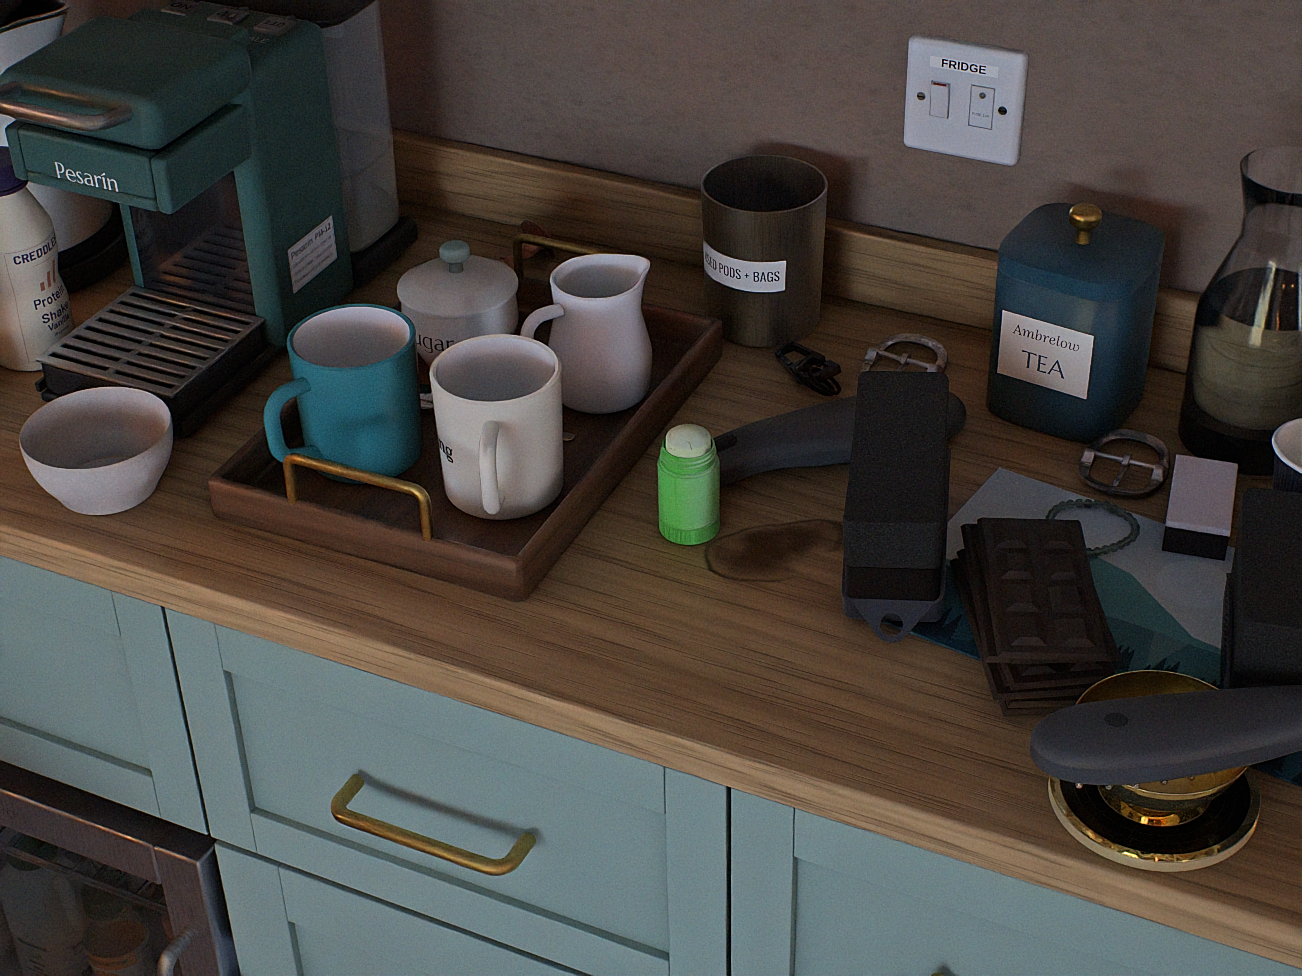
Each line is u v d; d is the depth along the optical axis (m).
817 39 1.506
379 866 1.407
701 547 1.346
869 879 1.200
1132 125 1.434
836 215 1.580
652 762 1.228
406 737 1.329
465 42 1.646
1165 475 1.392
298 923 1.489
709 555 1.339
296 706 1.363
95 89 1.341
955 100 1.473
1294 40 1.352
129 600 1.369
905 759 1.181
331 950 1.502
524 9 1.604
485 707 1.260
